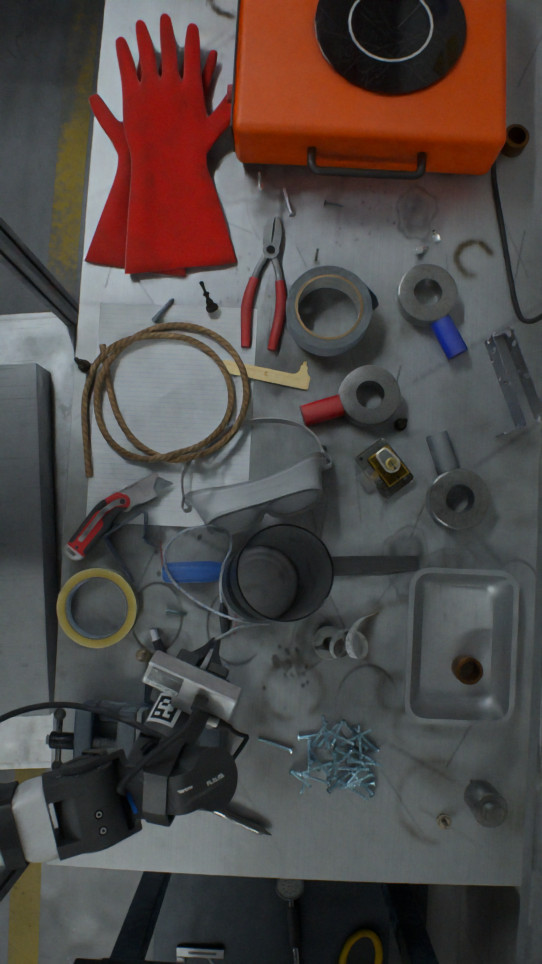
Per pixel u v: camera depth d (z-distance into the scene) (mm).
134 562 1009
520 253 1033
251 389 1021
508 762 993
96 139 1043
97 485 1014
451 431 1018
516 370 1023
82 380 1023
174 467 1015
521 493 1013
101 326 1026
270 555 991
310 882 1605
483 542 1010
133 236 1013
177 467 1015
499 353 983
